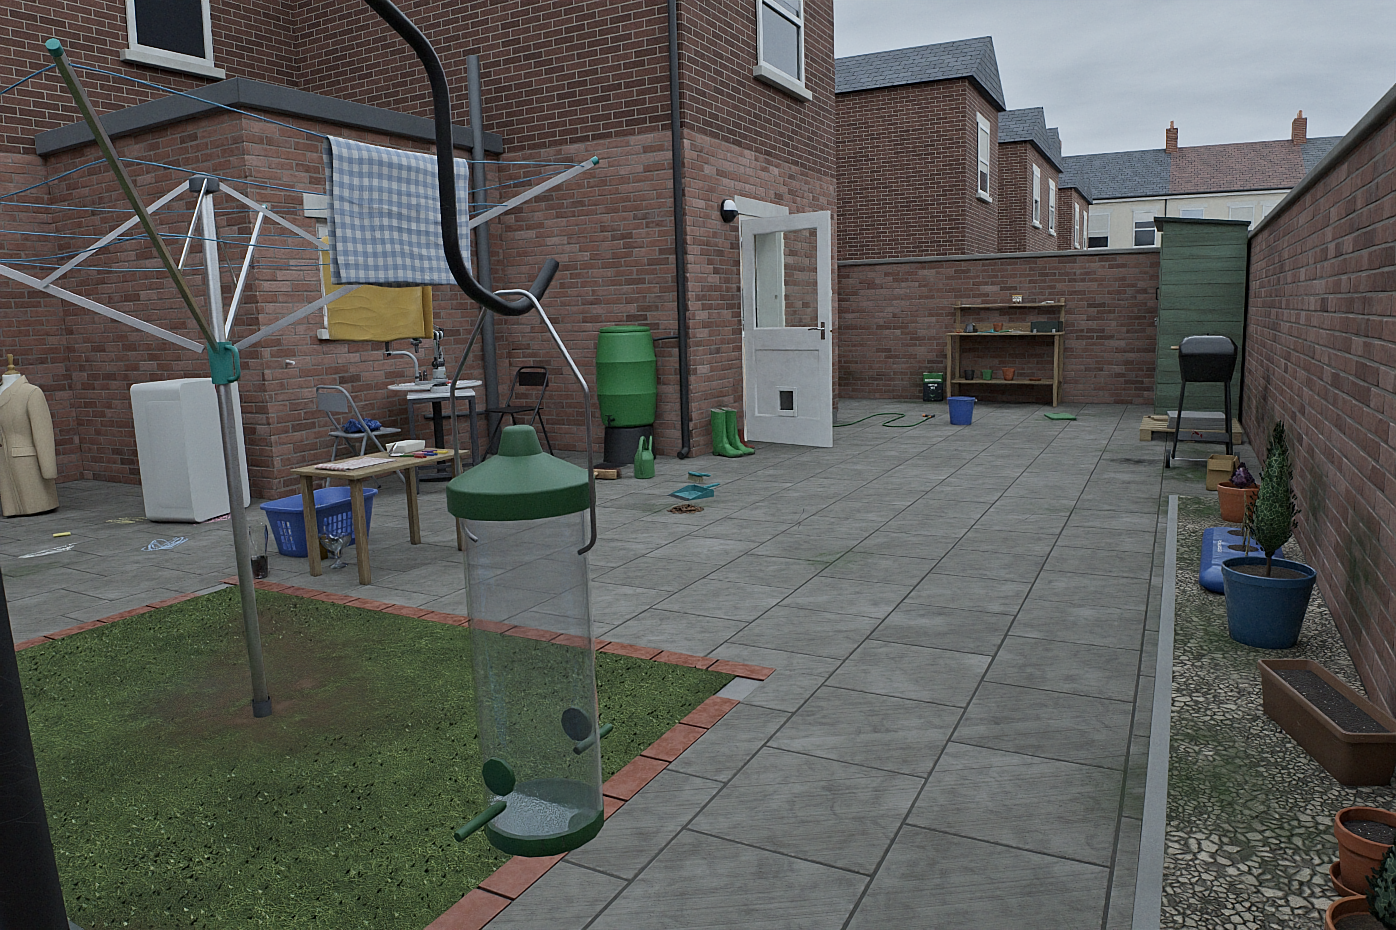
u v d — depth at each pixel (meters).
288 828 2.137
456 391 6.527
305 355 6.383
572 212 7.769
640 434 7.381
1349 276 3.333
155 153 6.312
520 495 0.450
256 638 2.734
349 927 1.774
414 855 2.023
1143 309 10.394
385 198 2.110
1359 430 3.029
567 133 7.664
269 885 1.912
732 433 7.691
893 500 5.673
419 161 2.194
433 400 6.260
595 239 7.704
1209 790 2.175
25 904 0.266
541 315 0.462
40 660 3.267
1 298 6.782
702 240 7.523
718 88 7.630
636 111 7.329
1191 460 6.760
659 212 7.383
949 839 2.029
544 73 7.675
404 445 4.629
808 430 8.006
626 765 2.419
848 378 12.199
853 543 4.663
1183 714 2.592
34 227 6.962
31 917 0.267
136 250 6.594
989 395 11.376
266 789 2.323
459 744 2.564
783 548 4.608
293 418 6.322
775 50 8.589
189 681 3.055
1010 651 3.137
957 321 11.346
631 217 7.511
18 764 0.263
